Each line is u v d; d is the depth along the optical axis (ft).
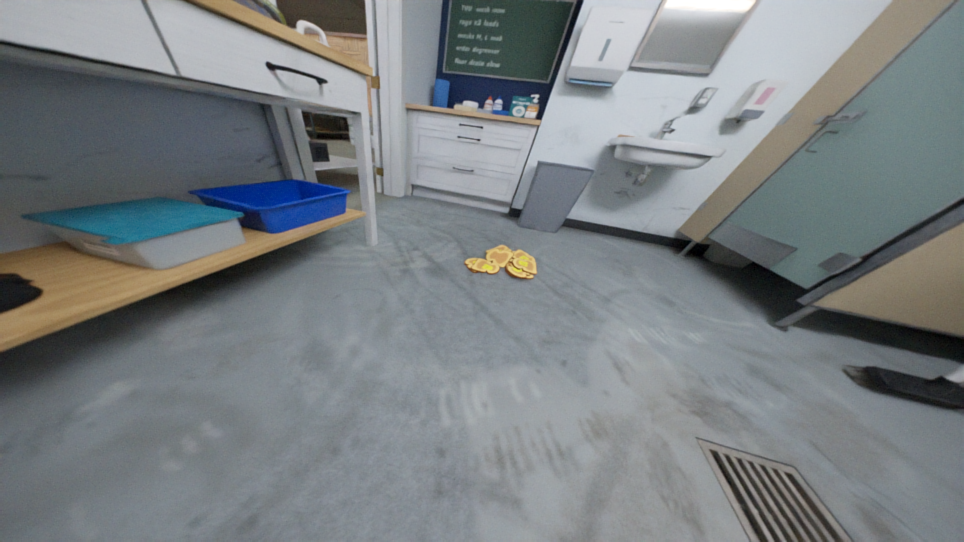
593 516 1.280
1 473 1.143
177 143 2.301
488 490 1.319
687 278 4.258
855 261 2.558
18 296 1.273
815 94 3.652
